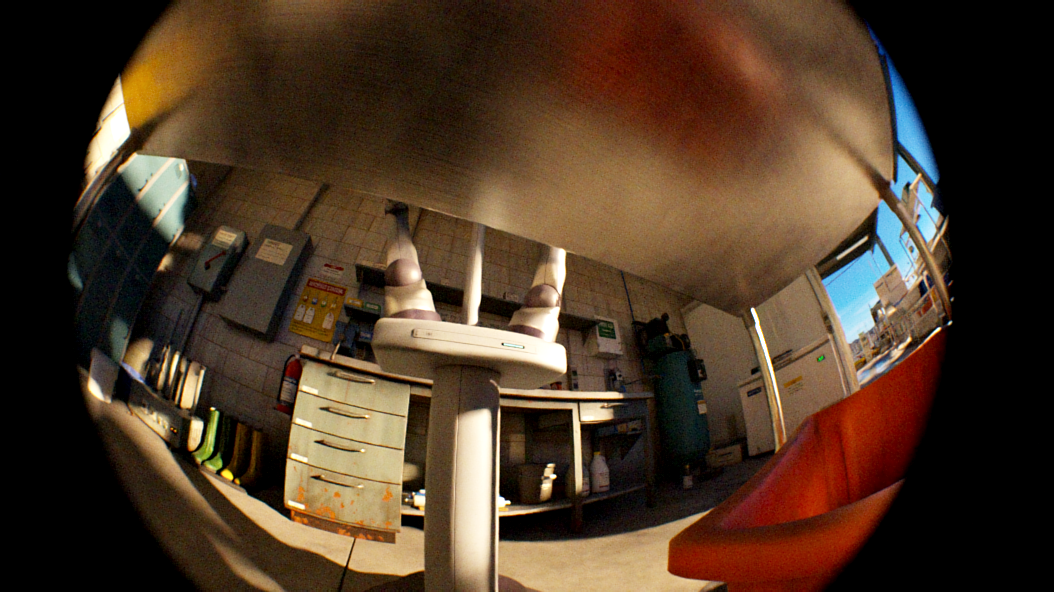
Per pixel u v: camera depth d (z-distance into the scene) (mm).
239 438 820
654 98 224
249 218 1737
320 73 187
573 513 1104
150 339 729
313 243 1964
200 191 1392
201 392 918
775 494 108
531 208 369
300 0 104
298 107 213
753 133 224
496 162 309
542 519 1370
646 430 1567
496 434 560
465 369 597
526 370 631
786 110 176
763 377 498
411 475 1411
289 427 1206
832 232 325
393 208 905
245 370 1215
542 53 198
